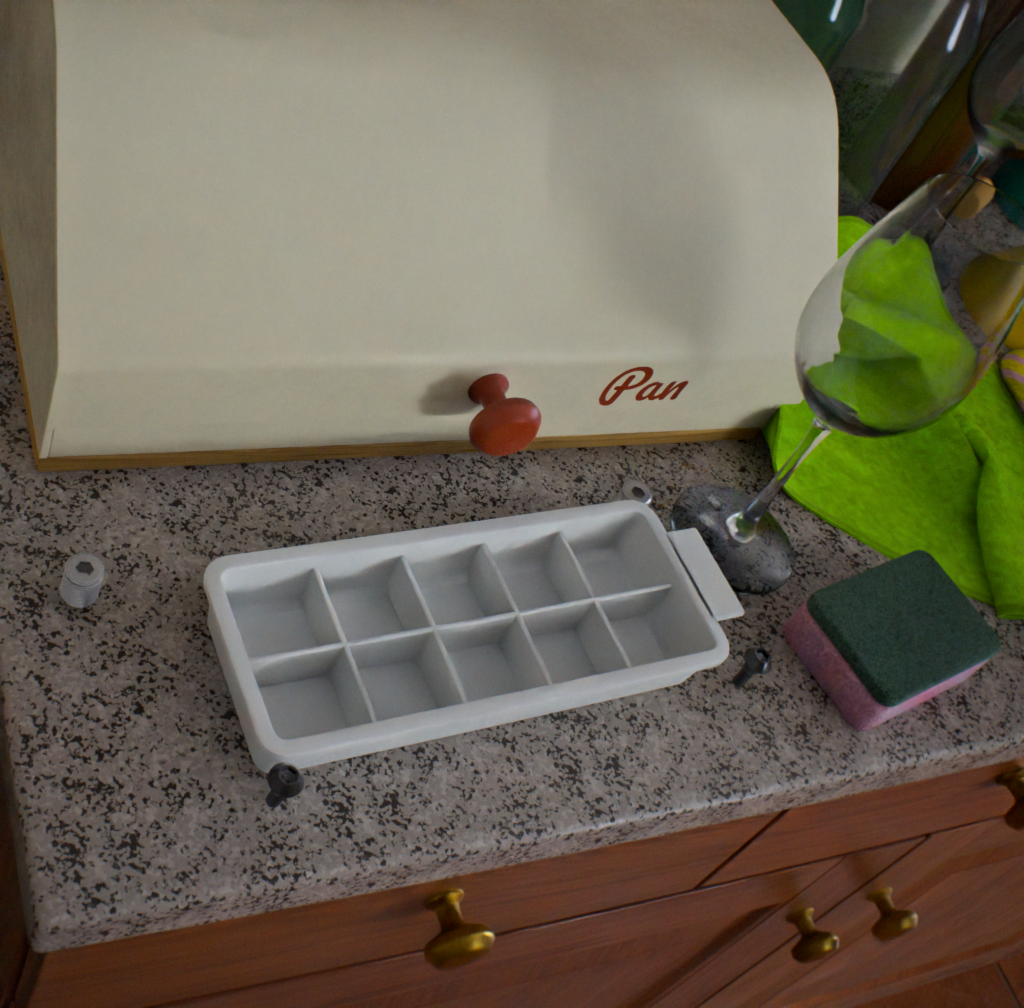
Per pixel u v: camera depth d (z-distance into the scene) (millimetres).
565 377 647
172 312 556
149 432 598
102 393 556
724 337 676
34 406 596
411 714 535
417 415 635
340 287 587
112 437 593
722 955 957
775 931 949
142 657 553
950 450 786
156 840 502
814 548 722
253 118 567
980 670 699
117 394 560
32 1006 592
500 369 627
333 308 586
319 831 525
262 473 638
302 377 588
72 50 535
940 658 650
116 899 482
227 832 513
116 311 546
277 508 627
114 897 483
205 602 580
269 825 520
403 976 736
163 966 601
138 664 550
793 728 634
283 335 577
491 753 574
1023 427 857
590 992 923
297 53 576
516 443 618
